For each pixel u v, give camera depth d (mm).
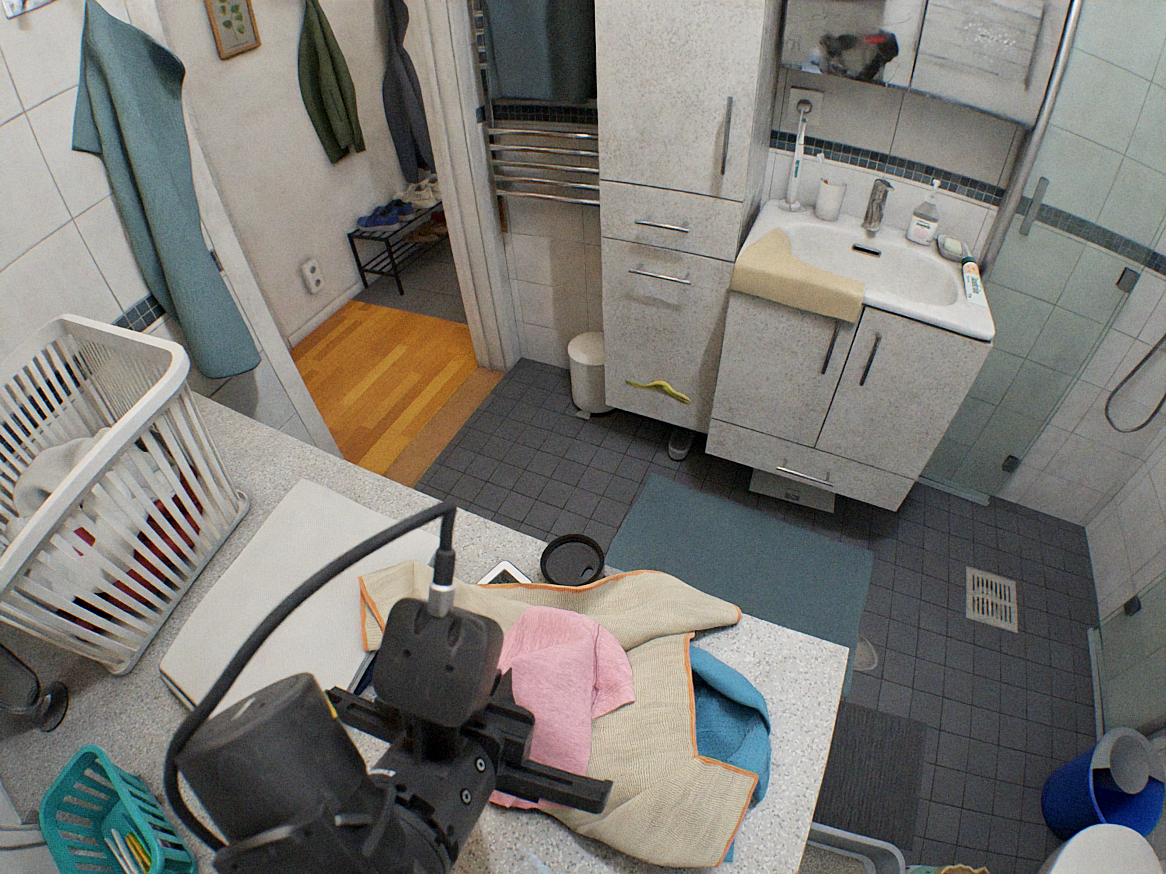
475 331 2081
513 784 243
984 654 1335
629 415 2012
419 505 627
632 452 1888
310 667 441
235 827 125
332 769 150
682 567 1573
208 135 1582
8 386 538
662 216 1198
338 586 498
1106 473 1421
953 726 1203
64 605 360
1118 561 1342
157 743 411
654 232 1238
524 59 1218
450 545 203
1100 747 883
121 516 491
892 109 1058
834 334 1065
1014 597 1452
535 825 397
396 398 2106
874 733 1213
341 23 1900
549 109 1416
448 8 1162
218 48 1427
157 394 422
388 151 2537
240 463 676
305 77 1857
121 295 701
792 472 1406
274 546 530
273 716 140
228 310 839
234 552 577
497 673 325
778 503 1728
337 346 2376
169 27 1212
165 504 476
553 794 240
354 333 2442
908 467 1272
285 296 2261
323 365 2281
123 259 683
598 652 451
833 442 1326
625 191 1187
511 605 507
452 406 2057
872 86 1040
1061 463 1492
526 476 1822
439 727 208
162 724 426
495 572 548
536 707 352
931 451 1205
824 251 1282
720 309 1322
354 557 170
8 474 532
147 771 389
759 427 1399
